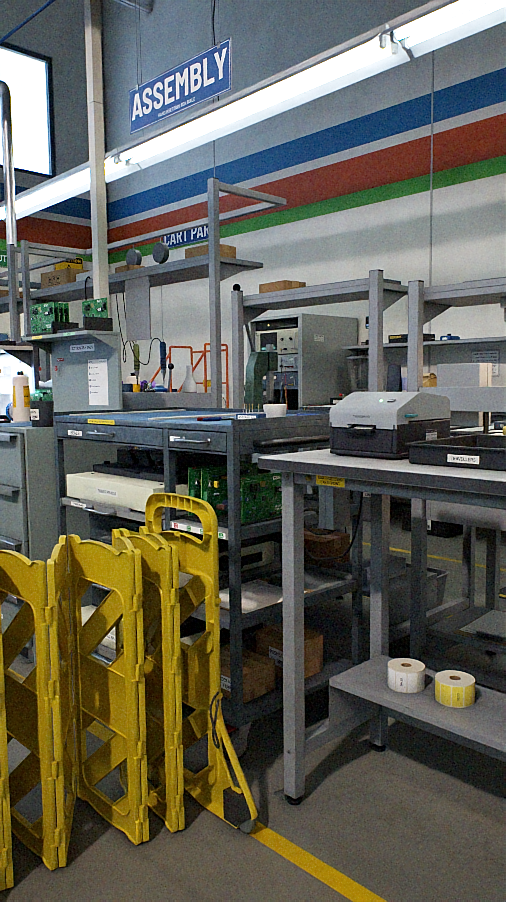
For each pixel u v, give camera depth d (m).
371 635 2.054
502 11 3.230
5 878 1.550
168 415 2.477
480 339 4.775
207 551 1.766
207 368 7.275
